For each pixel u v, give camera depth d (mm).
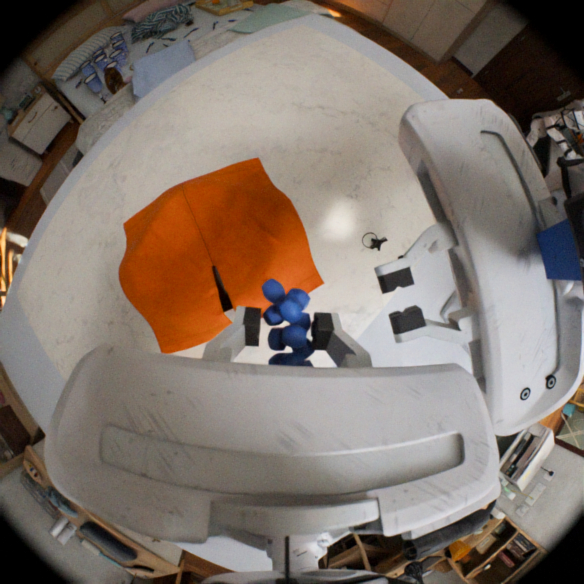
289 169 452
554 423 1683
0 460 308
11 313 381
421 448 71
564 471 502
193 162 435
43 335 397
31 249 391
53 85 686
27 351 389
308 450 69
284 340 130
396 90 477
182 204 393
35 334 394
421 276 476
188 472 58
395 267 111
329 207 458
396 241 471
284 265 416
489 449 64
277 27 448
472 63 1327
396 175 472
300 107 453
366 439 73
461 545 604
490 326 88
